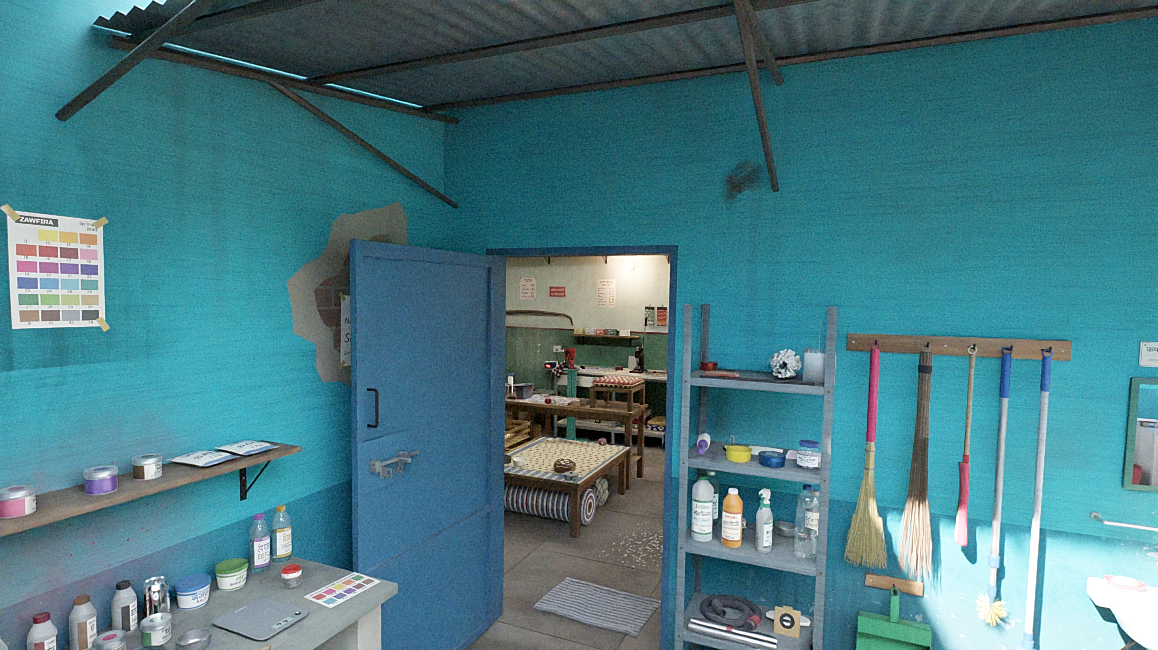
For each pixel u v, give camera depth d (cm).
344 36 183.9
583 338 779.0
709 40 204.9
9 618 151.7
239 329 207.1
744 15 147.6
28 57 150.6
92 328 166.0
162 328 183.3
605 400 585.9
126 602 167.0
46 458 157.5
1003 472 214.2
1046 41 206.9
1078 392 208.7
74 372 162.5
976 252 218.5
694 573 265.3
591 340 775.1
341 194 247.0
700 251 258.8
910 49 222.0
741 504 229.2
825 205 237.9
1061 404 210.8
